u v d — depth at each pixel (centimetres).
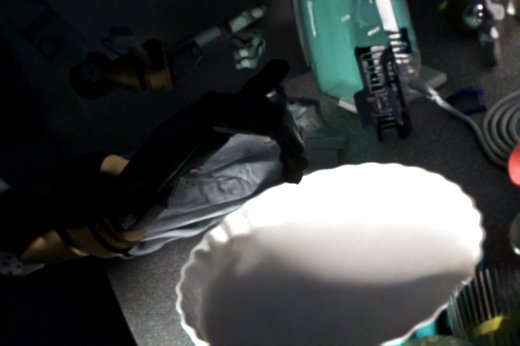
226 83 153.5
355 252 81.3
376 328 72.0
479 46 110.1
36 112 142.7
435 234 80.0
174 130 49.8
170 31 145.8
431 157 92.4
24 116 148.1
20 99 146.6
